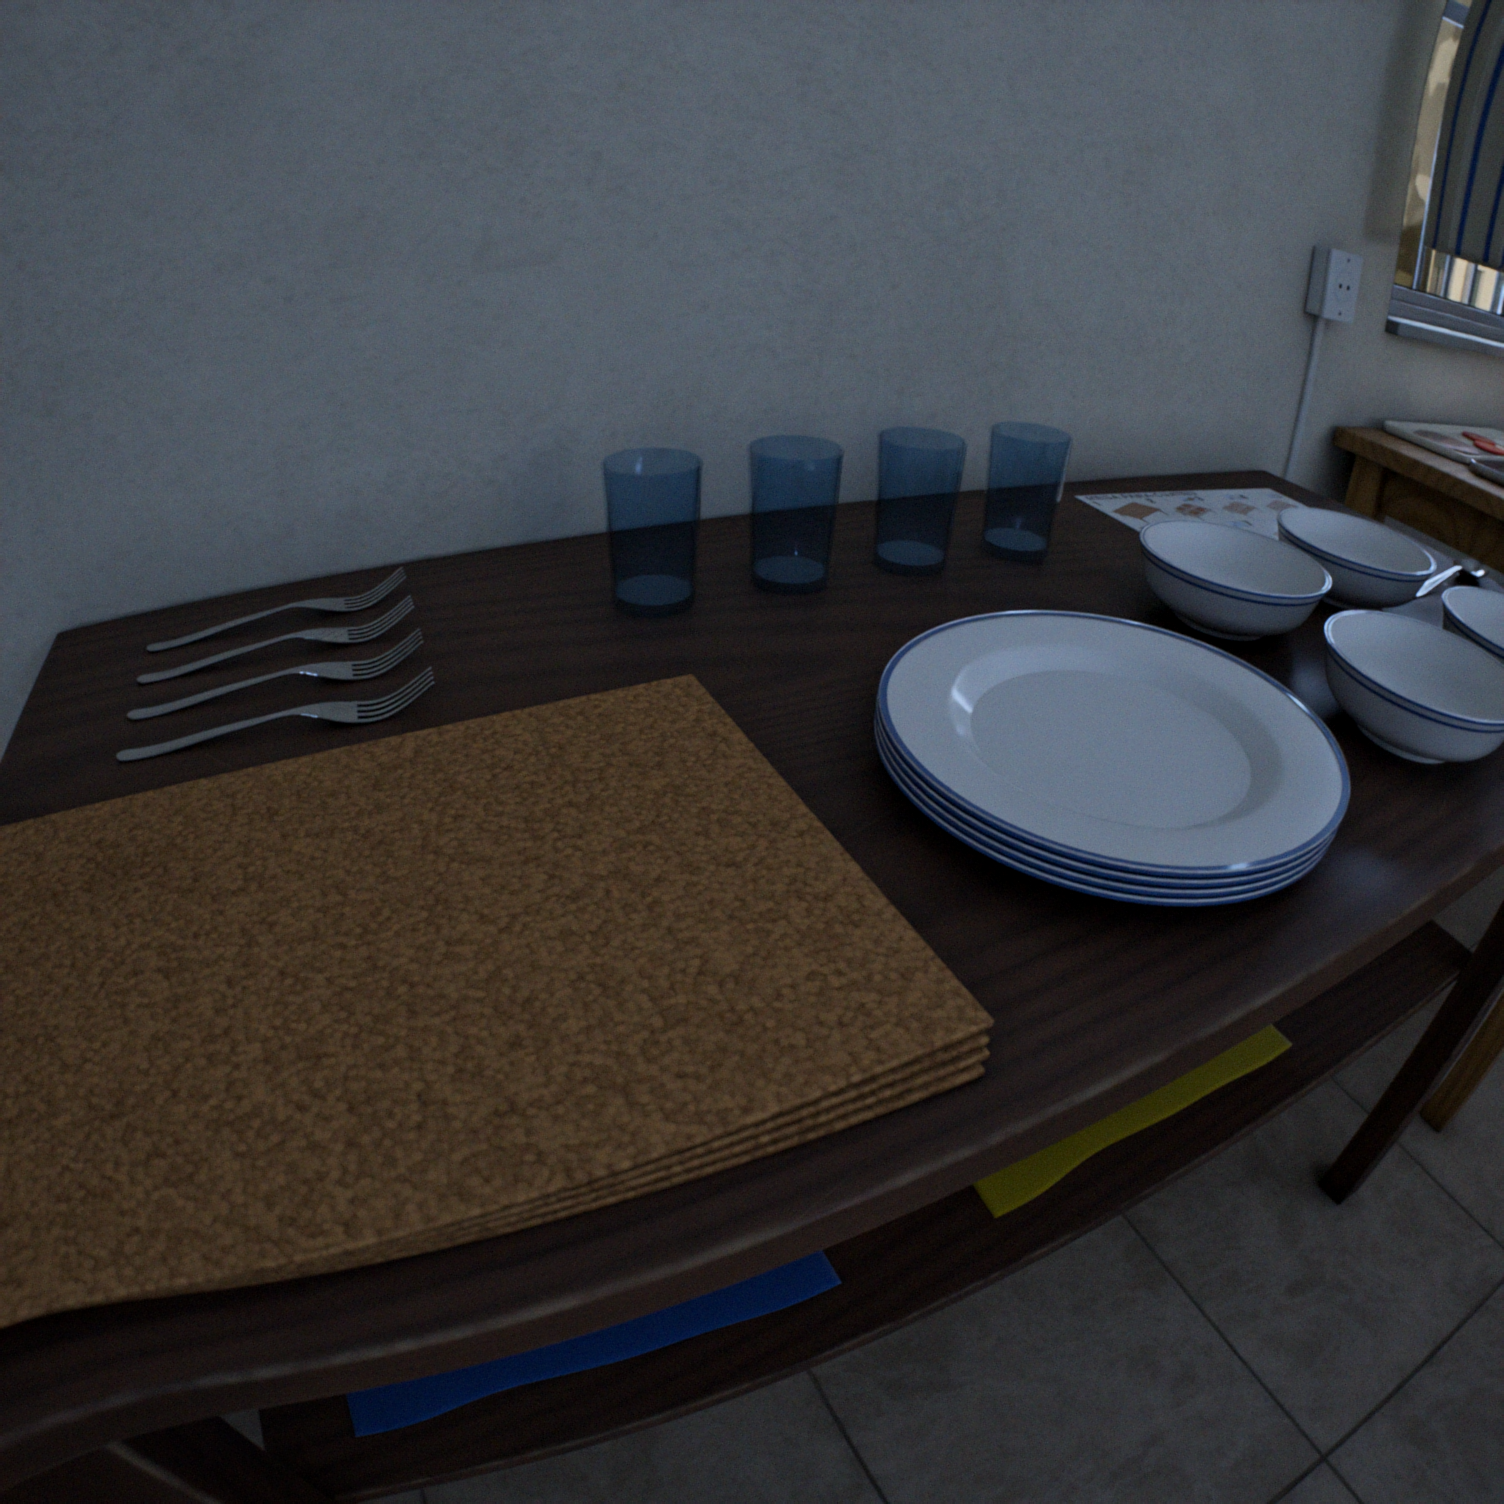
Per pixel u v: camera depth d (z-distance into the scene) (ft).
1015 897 1.333
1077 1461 2.604
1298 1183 3.564
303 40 1.603
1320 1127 3.815
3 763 1.496
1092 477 3.227
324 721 1.671
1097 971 1.208
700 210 2.222
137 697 1.724
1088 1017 1.139
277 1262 0.750
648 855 1.309
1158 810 1.405
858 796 1.534
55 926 1.090
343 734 1.636
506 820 1.362
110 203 1.593
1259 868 1.209
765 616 2.102
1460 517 3.276
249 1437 2.464
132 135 1.539
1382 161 3.040
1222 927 1.279
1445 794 1.578
